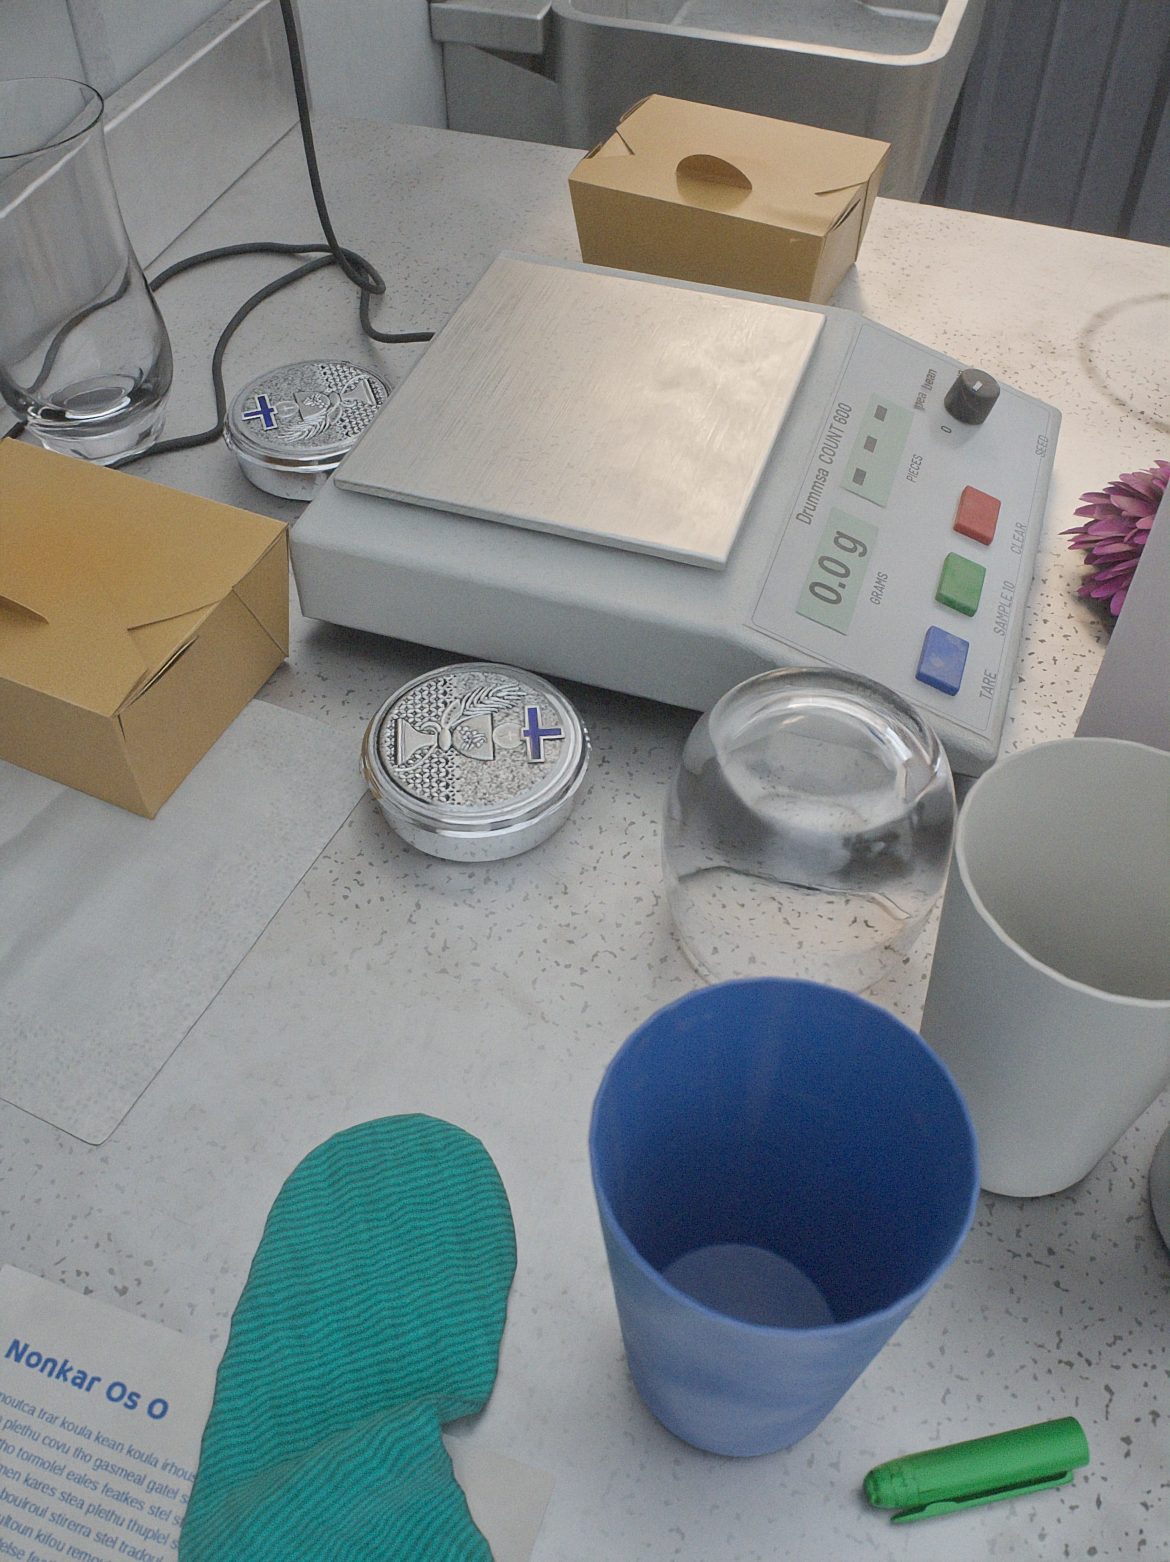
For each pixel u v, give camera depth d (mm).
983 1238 403
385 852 494
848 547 530
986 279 737
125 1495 358
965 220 777
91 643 464
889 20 1296
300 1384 373
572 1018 451
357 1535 345
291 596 579
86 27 681
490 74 1079
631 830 500
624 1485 360
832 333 610
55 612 476
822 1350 272
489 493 523
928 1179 312
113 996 455
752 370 574
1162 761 356
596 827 500
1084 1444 354
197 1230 405
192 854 492
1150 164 1647
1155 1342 382
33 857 492
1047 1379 377
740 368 575
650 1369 329
